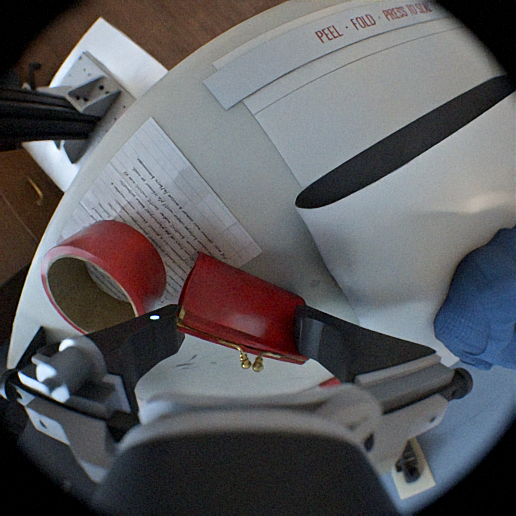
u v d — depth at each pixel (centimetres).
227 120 11.2
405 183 8.1
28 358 14.6
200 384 24.8
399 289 11.5
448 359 19.3
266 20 8.0
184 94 10.1
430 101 10.2
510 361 6.6
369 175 13.2
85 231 11.1
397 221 9.1
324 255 12.7
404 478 16.5
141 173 12.1
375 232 9.5
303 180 13.2
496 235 9.5
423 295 12.0
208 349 20.8
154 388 25.6
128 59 24.5
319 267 16.7
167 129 11.1
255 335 11.7
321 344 10.0
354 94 10.4
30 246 32.8
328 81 10.0
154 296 13.2
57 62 44.6
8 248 26.9
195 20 48.4
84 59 21.6
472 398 20.2
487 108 9.6
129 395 5.0
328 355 9.4
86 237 10.3
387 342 7.2
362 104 10.7
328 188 13.5
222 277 13.0
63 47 41.5
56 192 46.5
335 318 10.6
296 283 17.3
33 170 39.7
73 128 23.7
